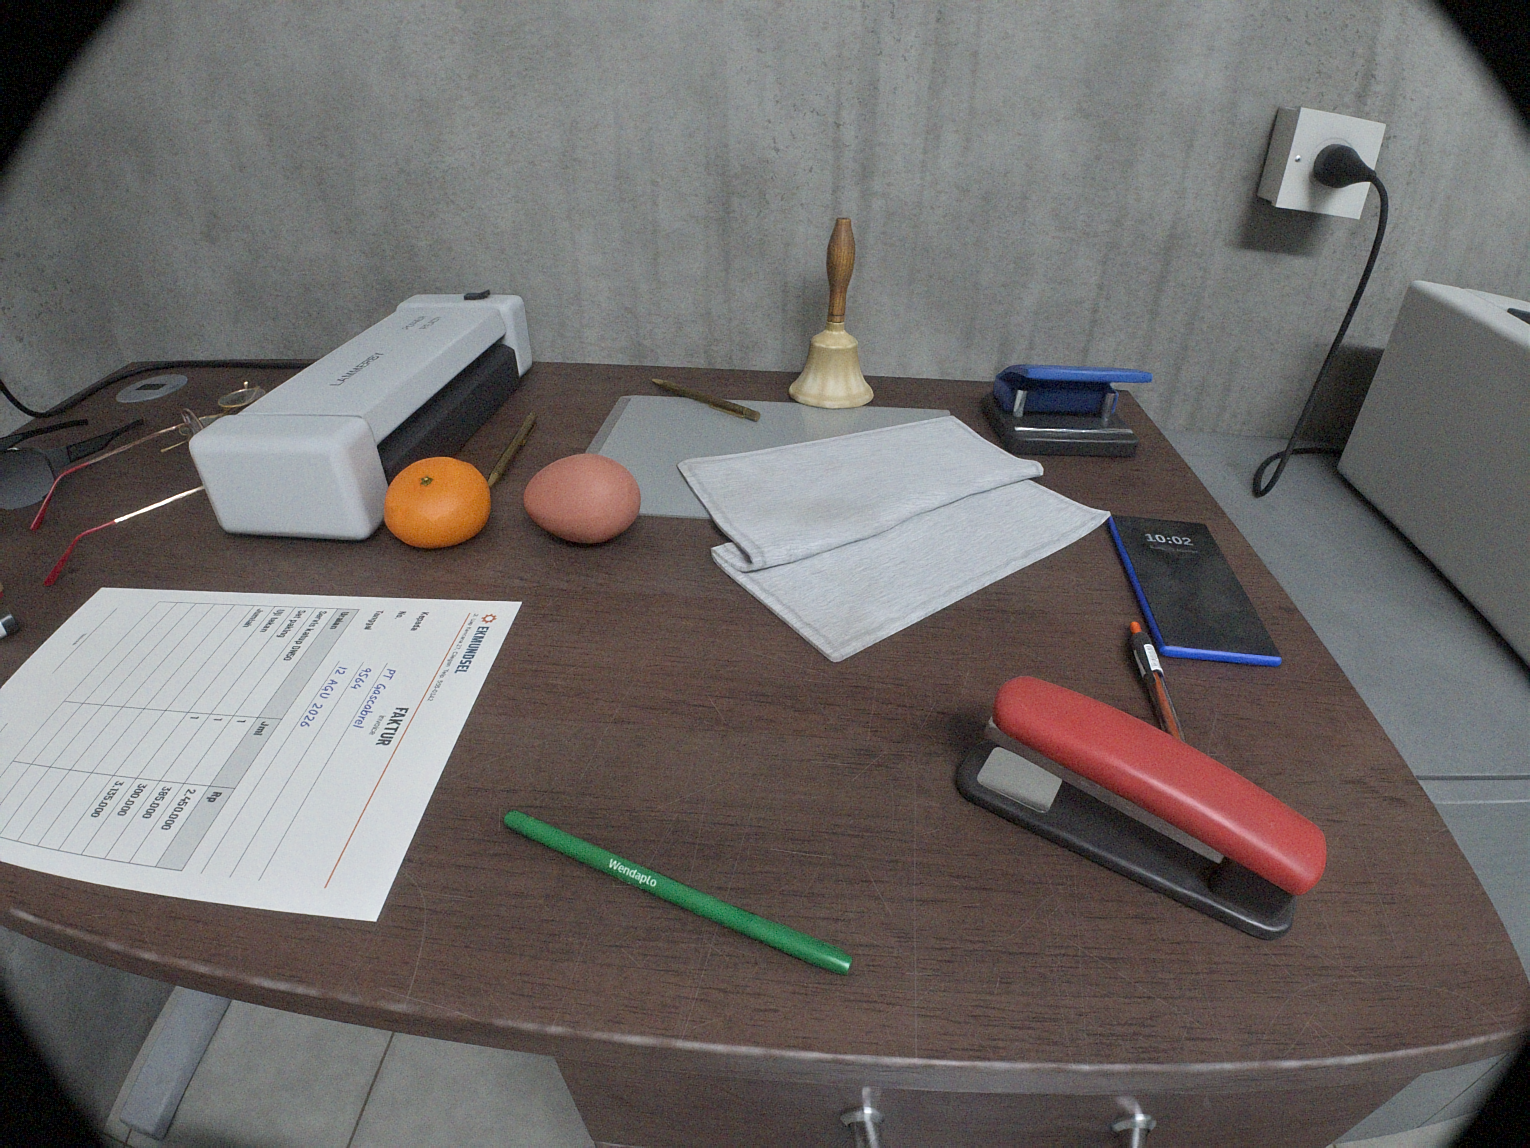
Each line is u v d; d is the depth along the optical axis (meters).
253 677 0.395
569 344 0.792
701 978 0.274
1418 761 0.412
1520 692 0.459
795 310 0.756
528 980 0.270
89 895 0.281
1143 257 0.699
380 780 0.343
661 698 0.393
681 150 0.677
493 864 0.310
